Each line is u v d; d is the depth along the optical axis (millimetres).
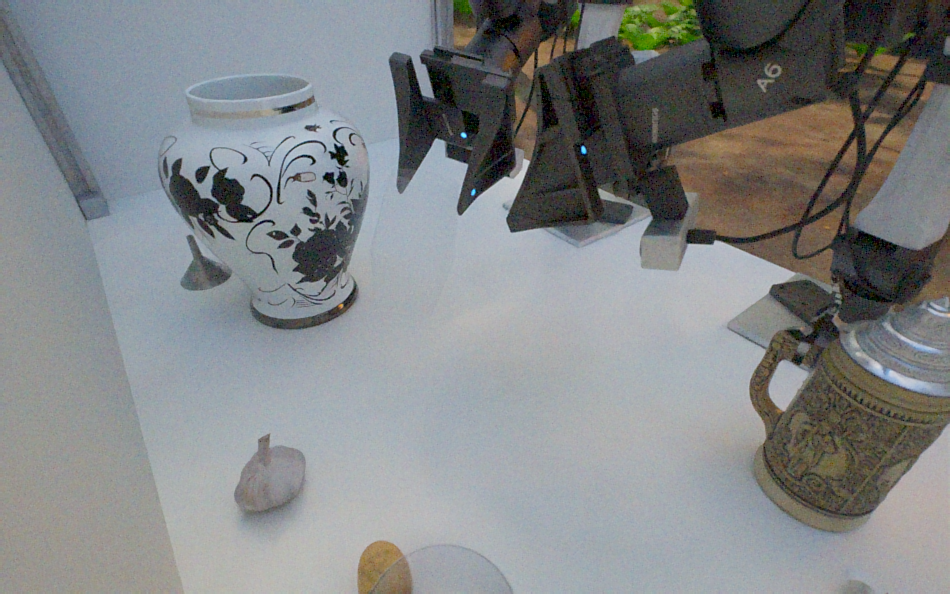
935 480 452
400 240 815
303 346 597
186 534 406
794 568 387
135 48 853
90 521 253
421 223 866
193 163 465
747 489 443
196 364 570
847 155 3489
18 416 226
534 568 385
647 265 326
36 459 224
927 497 438
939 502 434
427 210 909
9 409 220
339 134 520
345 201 532
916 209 470
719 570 385
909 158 461
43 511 207
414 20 1134
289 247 523
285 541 401
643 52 3741
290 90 567
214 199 471
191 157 466
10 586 161
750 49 256
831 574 383
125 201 932
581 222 315
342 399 528
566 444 482
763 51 253
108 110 871
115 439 377
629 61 327
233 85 553
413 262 759
